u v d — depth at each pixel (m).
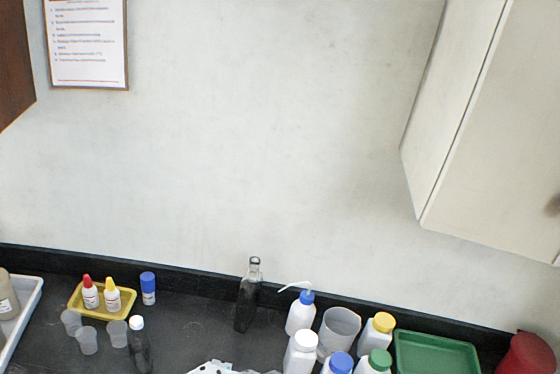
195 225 1.013
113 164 0.908
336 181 0.862
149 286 1.088
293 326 1.088
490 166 0.513
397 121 0.732
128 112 0.805
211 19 0.638
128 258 1.129
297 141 0.806
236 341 1.101
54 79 0.733
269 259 1.060
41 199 1.008
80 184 0.961
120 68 0.709
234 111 0.777
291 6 0.600
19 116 0.829
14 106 0.724
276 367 1.065
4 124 0.712
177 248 1.078
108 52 0.685
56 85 0.744
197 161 0.877
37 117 0.829
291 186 0.890
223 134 0.820
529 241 0.588
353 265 1.029
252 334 1.118
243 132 0.810
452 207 0.578
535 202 0.534
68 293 1.152
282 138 0.807
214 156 0.862
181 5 0.622
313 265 1.052
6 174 0.957
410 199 0.859
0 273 1.006
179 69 0.722
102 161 0.905
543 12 0.338
